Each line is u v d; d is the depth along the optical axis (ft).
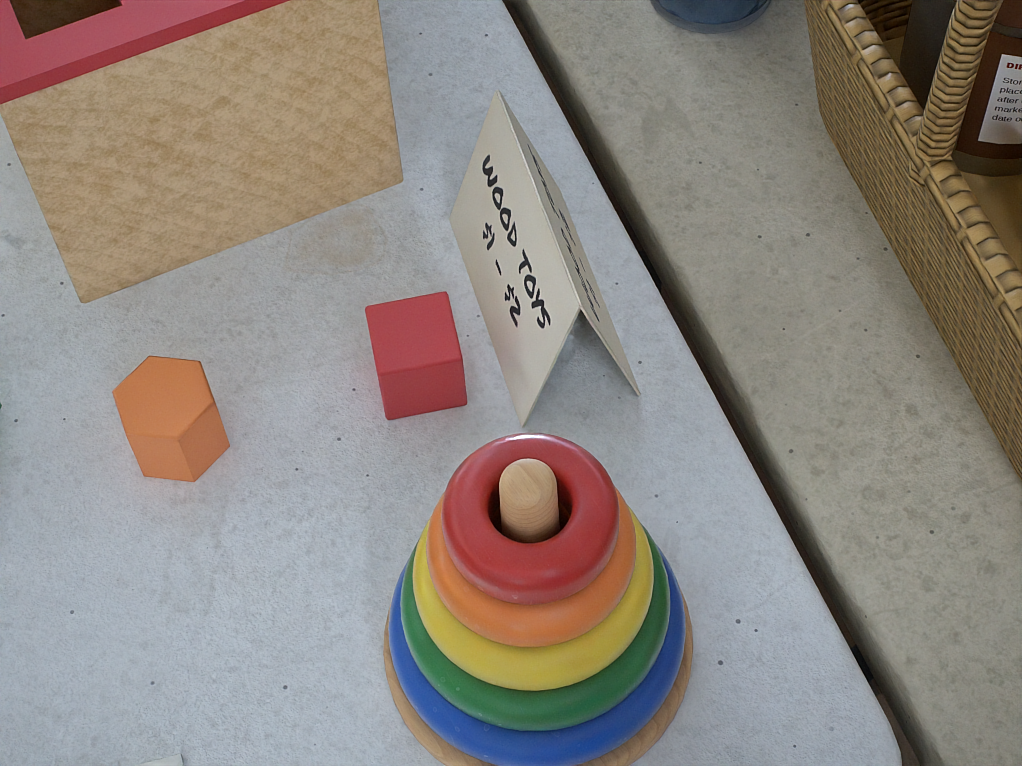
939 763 2.160
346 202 2.598
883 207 2.459
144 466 2.348
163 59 2.220
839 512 2.312
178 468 2.338
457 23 2.779
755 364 2.434
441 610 1.985
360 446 2.390
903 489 2.326
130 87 2.234
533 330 2.329
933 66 2.362
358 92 2.423
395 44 2.761
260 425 2.413
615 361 2.445
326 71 2.363
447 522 1.891
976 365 2.299
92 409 2.436
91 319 2.513
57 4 2.694
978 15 1.961
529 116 2.676
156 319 2.509
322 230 2.580
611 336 2.374
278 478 2.369
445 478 2.360
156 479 2.375
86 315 2.517
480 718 2.031
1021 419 2.189
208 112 2.329
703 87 2.693
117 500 2.361
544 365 2.305
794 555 2.286
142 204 2.414
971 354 2.302
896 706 2.245
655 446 2.373
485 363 2.451
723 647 2.221
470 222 2.503
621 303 2.494
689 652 2.175
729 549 2.291
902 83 2.233
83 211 2.375
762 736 2.158
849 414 2.388
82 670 2.236
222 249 2.562
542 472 1.855
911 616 2.233
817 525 2.317
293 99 2.379
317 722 2.189
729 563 2.280
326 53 2.336
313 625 2.257
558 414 2.405
